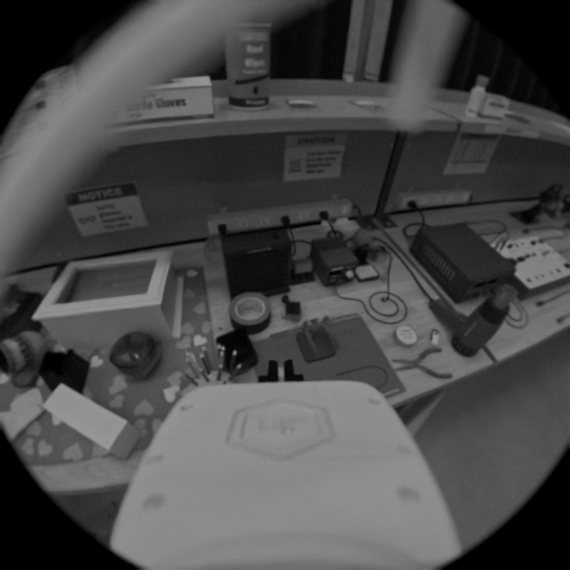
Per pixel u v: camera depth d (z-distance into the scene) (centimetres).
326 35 84.3
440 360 75.4
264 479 7.3
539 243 110.0
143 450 55.8
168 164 79.5
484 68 102.1
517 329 84.1
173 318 77.8
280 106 66.4
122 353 61.8
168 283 76.8
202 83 53.6
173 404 63.4
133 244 93.6
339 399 12.2
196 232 98.3
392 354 76.3
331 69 91.5
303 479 7.3
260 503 6.5
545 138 85.2
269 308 79.3
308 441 9.1
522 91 114.4
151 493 6.9
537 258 102.1
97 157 71.4
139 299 64.1
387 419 10.6
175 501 6.6
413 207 112.1
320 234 114.4
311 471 7.6
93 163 72.0
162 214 89.6
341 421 10.4
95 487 49.3
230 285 81.1
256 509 6.3
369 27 81.7
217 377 60.1
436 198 117.4
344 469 7.7
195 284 90.8
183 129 54.2
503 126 76.9
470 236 99.6
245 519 6.0
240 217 94.9
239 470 7.7
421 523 5.8
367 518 6.0
